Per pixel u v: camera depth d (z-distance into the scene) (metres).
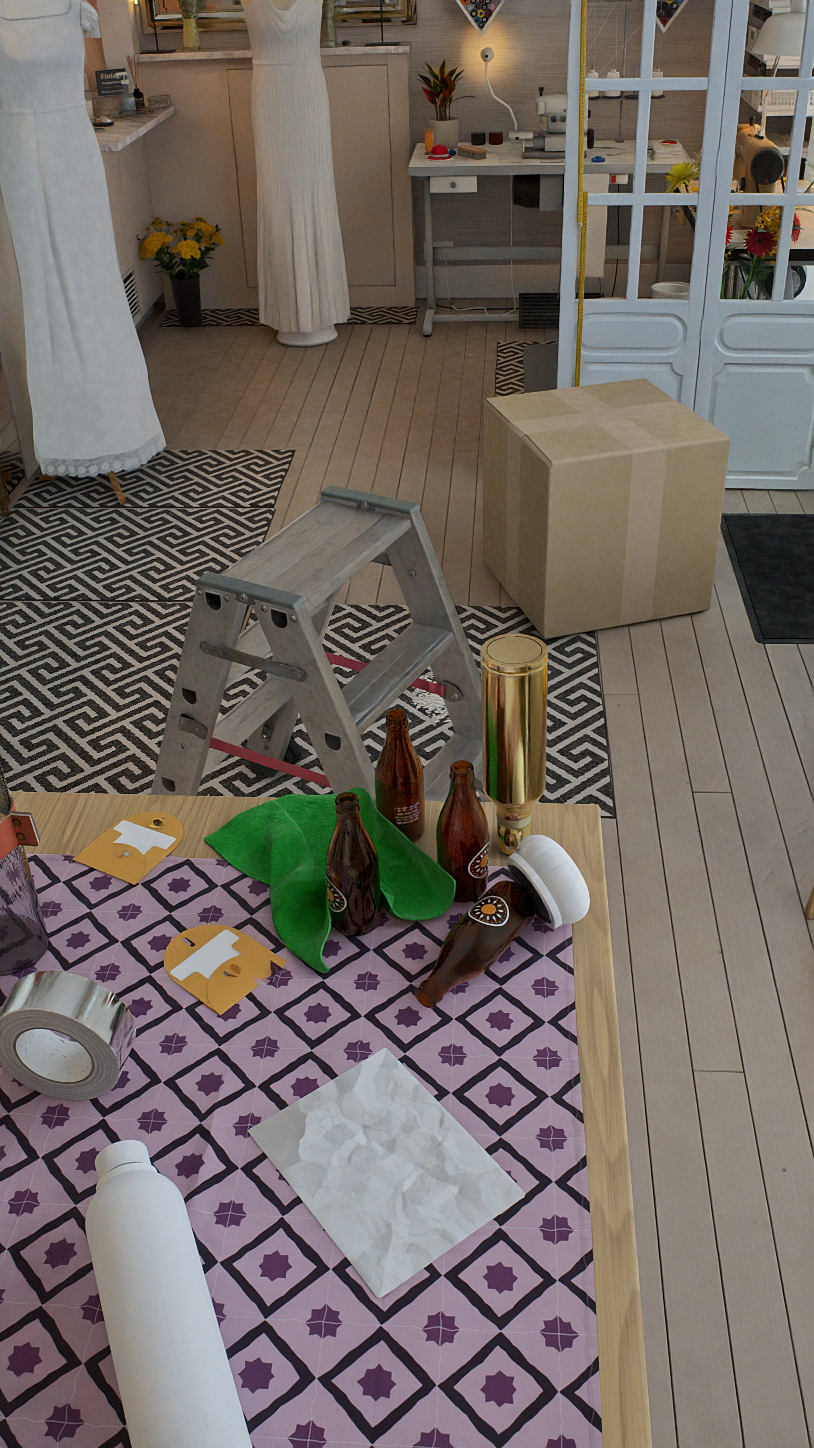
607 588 3.313
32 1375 0.980
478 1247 1.065
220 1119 1.183
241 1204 1.107
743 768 2.865
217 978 1.335
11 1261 1.065
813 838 2.652
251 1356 0.990
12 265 4.208
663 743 2.957
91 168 3.756
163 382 5.219
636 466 3.135
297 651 2.047
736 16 3.335
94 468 4.121
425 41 5.481
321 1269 1.052
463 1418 0.943
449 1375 0.972
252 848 1.516
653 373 3.935
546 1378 0.967
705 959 2.369
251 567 2.143
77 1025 1.139
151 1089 1.218
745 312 3.795
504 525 3.481
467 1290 1.032
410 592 2.375
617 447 3.126
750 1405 1.667
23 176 3.650
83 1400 0.962
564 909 1.332
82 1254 1.069
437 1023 1.278
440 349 5.462
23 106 3.557
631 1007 2.275
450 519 4.015
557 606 3.297
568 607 3.309
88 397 4.010
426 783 2.376
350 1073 1.226
